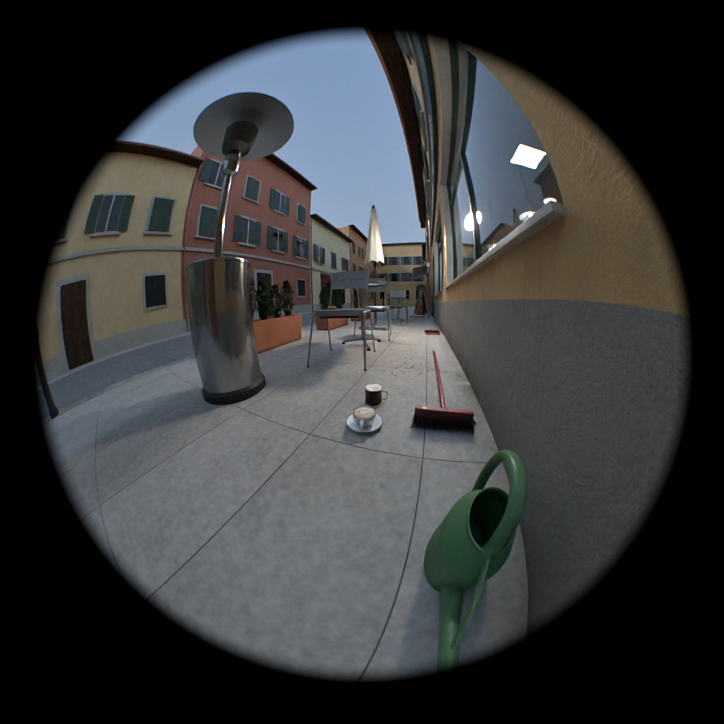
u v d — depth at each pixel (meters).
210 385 0.832
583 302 0.191
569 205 0.146
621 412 0.087
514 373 0.514
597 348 0.160
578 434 0.179
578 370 0.212
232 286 0.799
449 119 0.724
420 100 1.196
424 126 1.713
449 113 0.640
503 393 0.586
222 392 0.857
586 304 0.183
